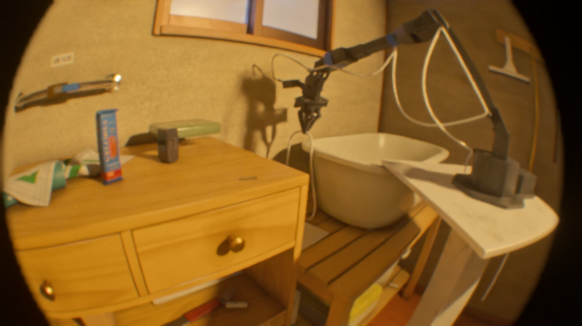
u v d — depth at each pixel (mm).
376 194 699
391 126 1333
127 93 536
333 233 767
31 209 212
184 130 510
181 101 642
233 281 618
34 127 371
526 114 726
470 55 909
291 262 501
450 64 1007
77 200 271
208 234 344
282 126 907
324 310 888
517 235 252
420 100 1177
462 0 832
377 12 1131
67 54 389
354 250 669
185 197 327
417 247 1288
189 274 337
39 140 391
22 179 215
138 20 491
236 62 718
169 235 302
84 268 224
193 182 380
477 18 806
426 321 525
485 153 425
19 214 185
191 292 554
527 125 732
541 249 632
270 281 572
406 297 1242
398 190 698
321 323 899
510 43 676
